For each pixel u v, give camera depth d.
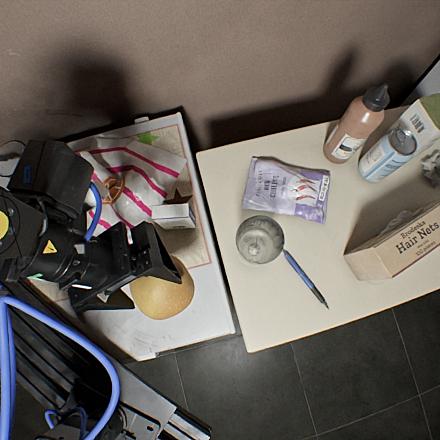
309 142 0.571
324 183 0.522
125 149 0.624
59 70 0.533
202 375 1.272
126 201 0.567
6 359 0.170
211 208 0.533
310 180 0.523
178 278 0.361
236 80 0.720
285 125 1.019
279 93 0.822
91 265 0.271
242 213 0.529
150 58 0.577
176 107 0.762
